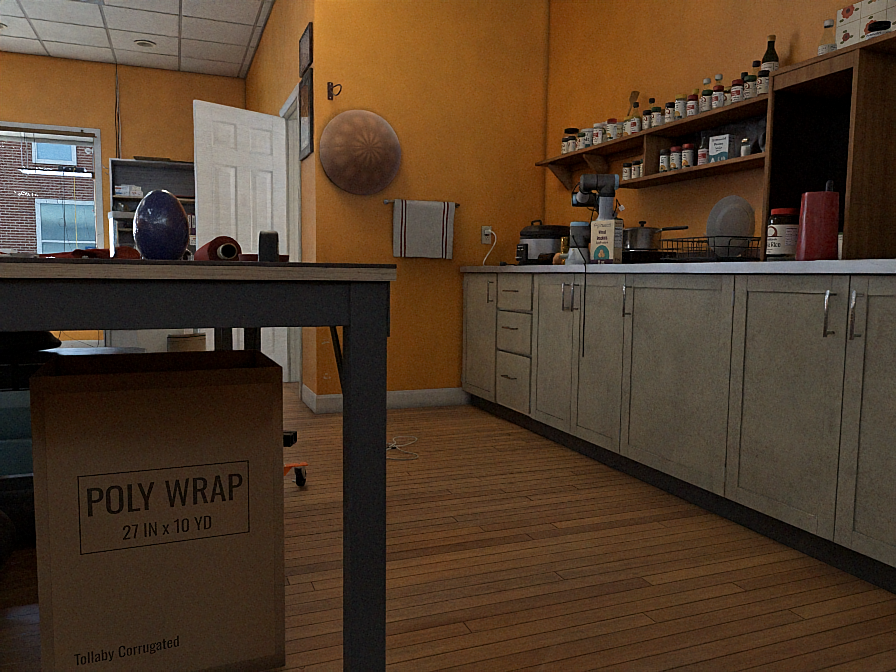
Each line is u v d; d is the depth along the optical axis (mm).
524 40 4548
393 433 3748
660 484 2817
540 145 4658
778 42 2874
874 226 2273
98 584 1351
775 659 1570
